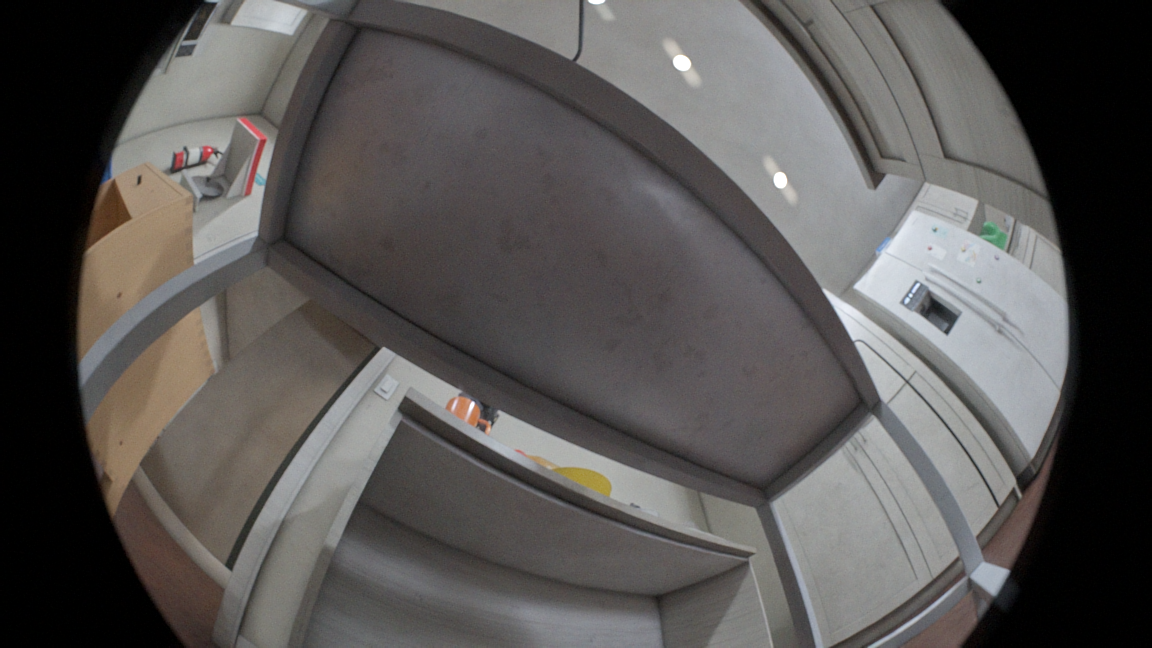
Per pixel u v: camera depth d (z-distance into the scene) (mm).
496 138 259
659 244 314
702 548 818
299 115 190
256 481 971
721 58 1300
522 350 383
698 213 295
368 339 2417
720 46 1248
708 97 1469
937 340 742
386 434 443
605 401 423
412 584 609
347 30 151
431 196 287
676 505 1955
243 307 2222
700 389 413
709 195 253
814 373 402
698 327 364
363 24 153
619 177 280
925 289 883
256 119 1145
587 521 648
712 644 747
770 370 398
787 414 447
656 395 418
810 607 296
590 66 1413
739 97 1438
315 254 311
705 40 1240
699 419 444
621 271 330
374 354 2372
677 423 447
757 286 334
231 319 2301
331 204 280
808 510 1081
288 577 362
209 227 623
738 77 1358
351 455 787
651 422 445
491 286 340
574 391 414
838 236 1861
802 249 1955
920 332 859
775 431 468
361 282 335
